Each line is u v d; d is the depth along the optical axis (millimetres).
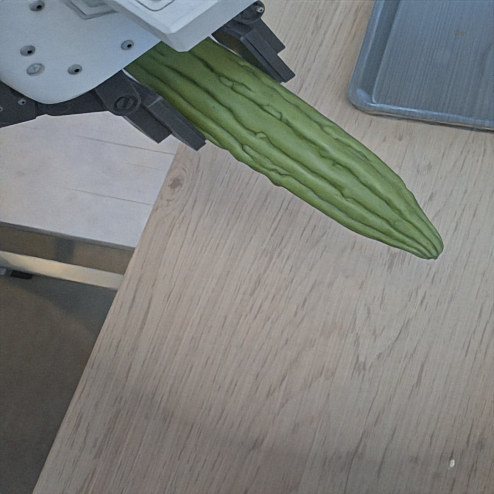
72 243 1597
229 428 656
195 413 661
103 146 831
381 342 676
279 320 685
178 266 703
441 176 724
